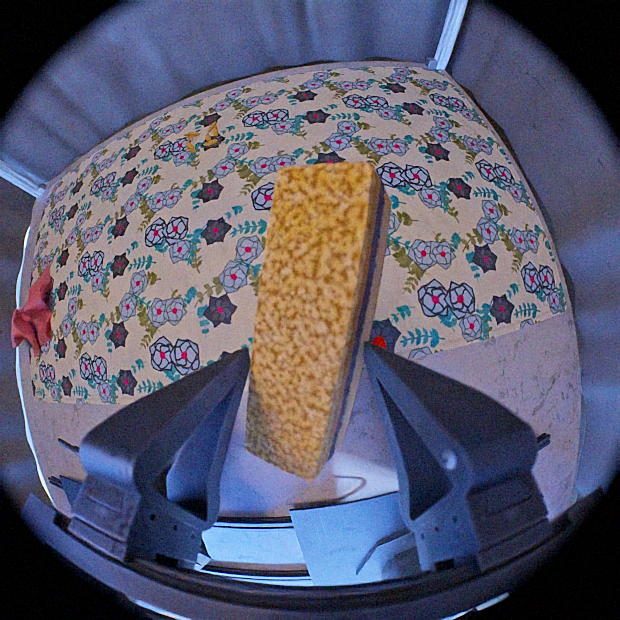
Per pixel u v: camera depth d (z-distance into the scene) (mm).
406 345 343
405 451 69
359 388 340
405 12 294
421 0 244
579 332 522
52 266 437
